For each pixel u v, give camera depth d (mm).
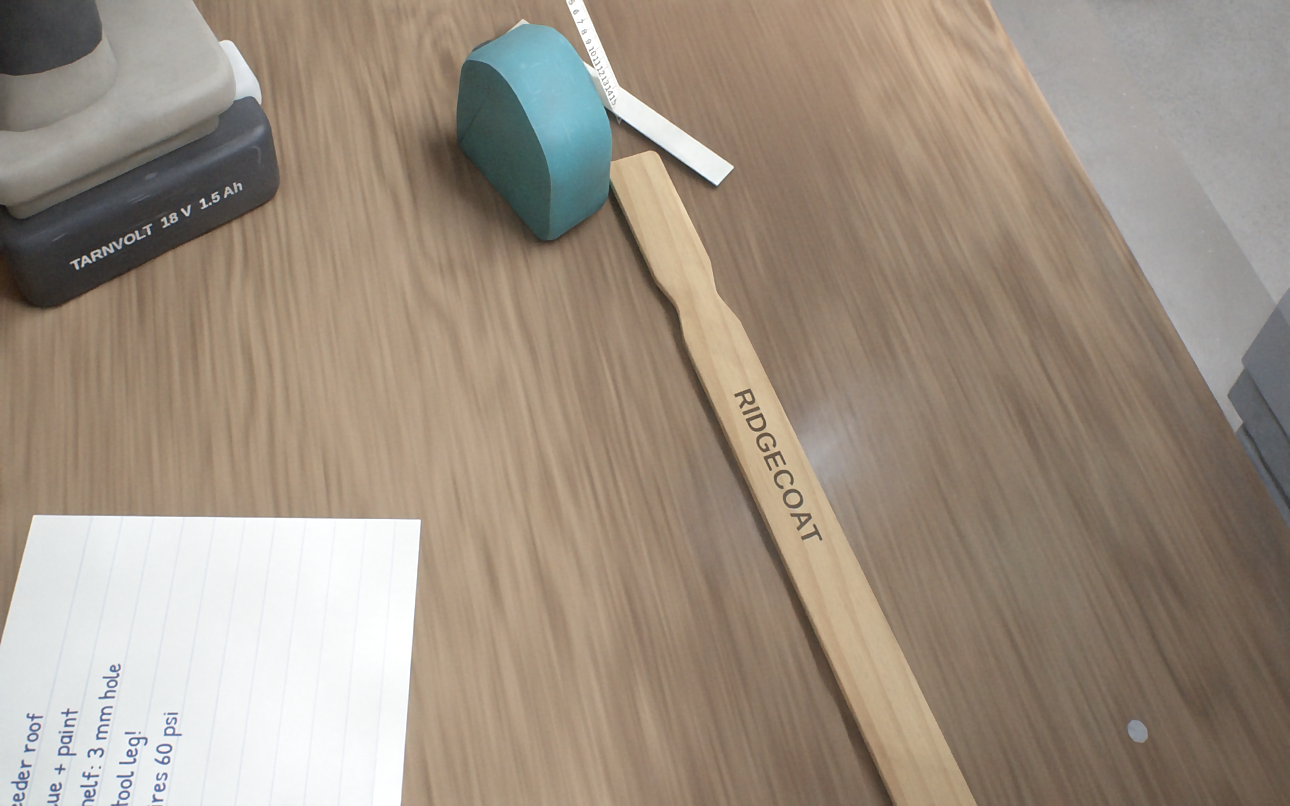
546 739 421
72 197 483
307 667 427
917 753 422
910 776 418
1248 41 2084
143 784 402
